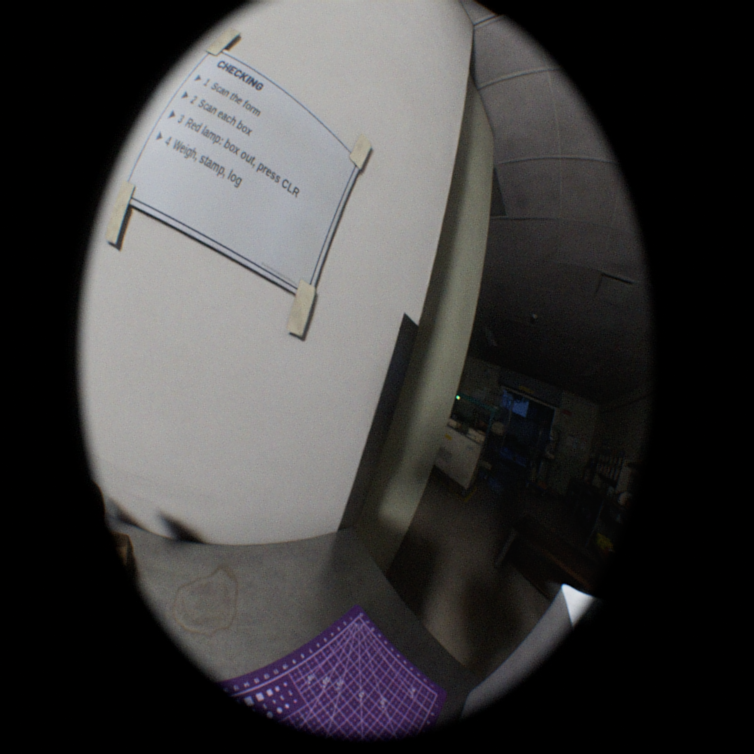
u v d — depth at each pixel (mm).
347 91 137
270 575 138
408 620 141
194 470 116
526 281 2047
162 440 93
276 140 113
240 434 146
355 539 247
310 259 161
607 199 443
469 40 286
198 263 101
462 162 614
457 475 2591
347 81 133
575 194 708
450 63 235
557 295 1767
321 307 181
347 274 192
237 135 91
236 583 107
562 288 1603
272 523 180
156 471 88
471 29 293
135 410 73
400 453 641
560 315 1997
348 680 68
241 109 84
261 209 123
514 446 10818
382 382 258
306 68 103
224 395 132
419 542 1378
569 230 996
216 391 127
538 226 1275
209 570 98
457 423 2905
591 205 626
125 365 65
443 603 819
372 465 277
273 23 58
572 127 369
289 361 169
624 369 1275
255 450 158
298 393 180
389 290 235
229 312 126
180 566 76
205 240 99
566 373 3230
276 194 128
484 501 2469
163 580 51
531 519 1266
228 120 81
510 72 425
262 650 66
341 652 92
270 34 64
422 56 183
